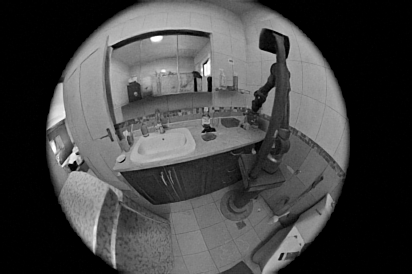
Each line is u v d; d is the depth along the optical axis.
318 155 0.202
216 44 0.513
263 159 0.327
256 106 0.562
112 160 0.698
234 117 1.058
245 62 0.685
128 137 0.596
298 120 0.393
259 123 0.889
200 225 0.701
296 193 0.377
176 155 0.516
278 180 0.351
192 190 0.819
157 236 0.335
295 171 0.448
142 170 0.499
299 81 0.241
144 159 0.471
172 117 0.847
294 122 0.441
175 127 0.895
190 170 0.635
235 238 0.493
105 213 0.110
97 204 0.104
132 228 0.189
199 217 0.794
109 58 0.241
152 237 0.280
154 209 0.838
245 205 0.714
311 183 0.229
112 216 0.134
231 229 0.609
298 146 0.427
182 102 0.799
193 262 0.263
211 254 0.355
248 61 0.671
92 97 0.305
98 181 0.187
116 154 0.684
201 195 0.960
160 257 0.179
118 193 0.249
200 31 0.305
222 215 0.793
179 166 0.588
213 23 0.307
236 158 0.749
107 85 0.406
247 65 0.713
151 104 0.708
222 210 0.818
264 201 0.820
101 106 0.394
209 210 0.872
